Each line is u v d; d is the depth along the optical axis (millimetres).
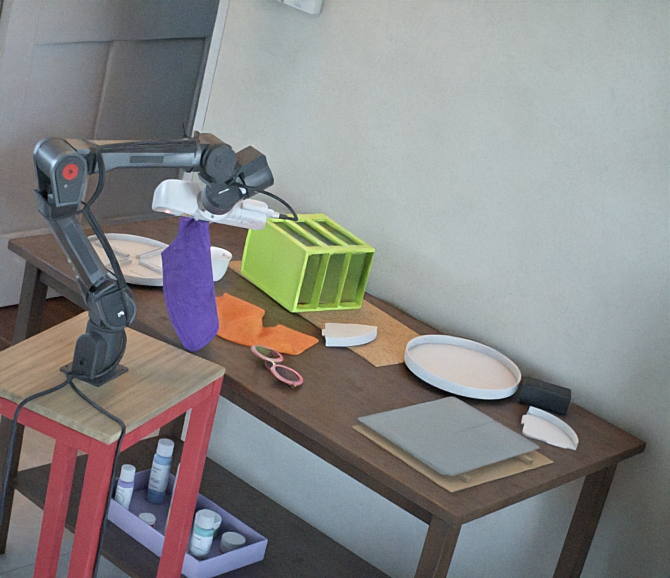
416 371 3133
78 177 2582
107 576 3630
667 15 2980
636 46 3033
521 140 3234
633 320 3118
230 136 3756
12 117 4564
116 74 4806
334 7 3504
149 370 2851
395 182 3457
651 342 3098
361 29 3463
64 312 4921
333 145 3556
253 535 3467
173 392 2792
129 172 5039
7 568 3561
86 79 4741
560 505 3284
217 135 3783
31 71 4566
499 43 3237
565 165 3174
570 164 3166
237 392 2959
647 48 3019
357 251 3335
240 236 3665
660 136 3026
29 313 3376
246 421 3840
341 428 2871
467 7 3276
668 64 2994
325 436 2832
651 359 3102
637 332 3116
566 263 3203
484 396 3104
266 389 2951
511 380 3208
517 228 3269
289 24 3594
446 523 2719
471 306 3369
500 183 3281
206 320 3010
